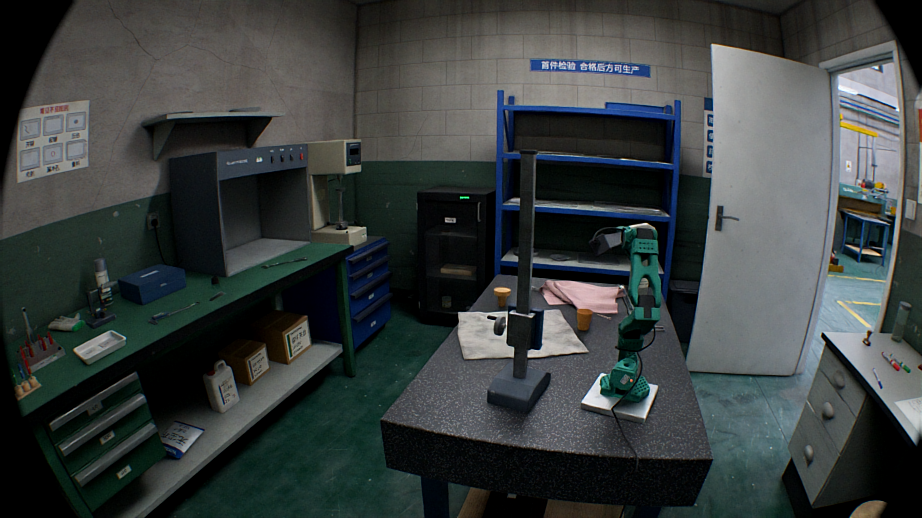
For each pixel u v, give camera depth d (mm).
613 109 2571
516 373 878
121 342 1029
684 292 2836
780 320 2273
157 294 1459
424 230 3144
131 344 1062
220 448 1487
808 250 2113
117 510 941
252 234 2430
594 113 2787
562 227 3284
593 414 811
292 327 2279
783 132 2007
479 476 767
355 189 3669
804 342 2268
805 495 1173
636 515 808
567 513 1225
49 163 1031
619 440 723
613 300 1429
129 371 1015
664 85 2797
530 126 3154
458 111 3267
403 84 3322
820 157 1949
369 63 3348
